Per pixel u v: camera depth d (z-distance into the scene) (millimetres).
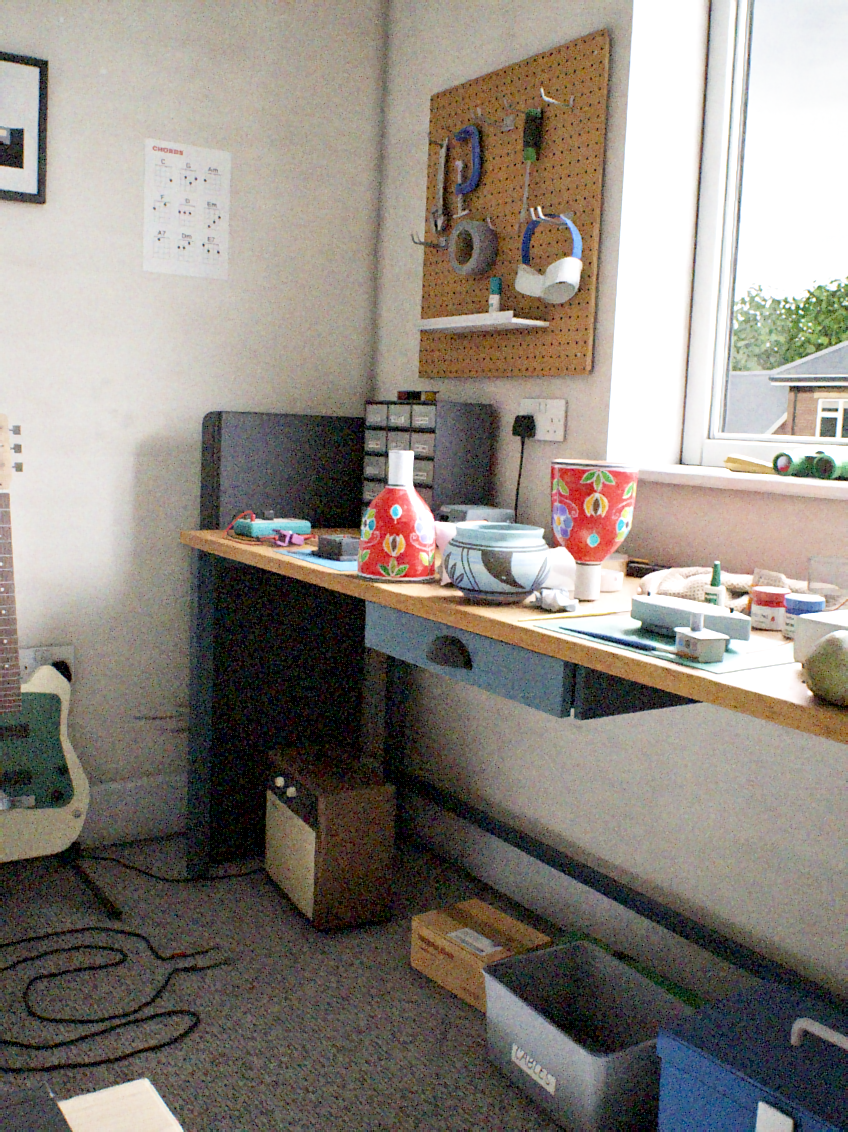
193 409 2633
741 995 1503
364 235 2822
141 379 2554
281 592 2561
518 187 2328
